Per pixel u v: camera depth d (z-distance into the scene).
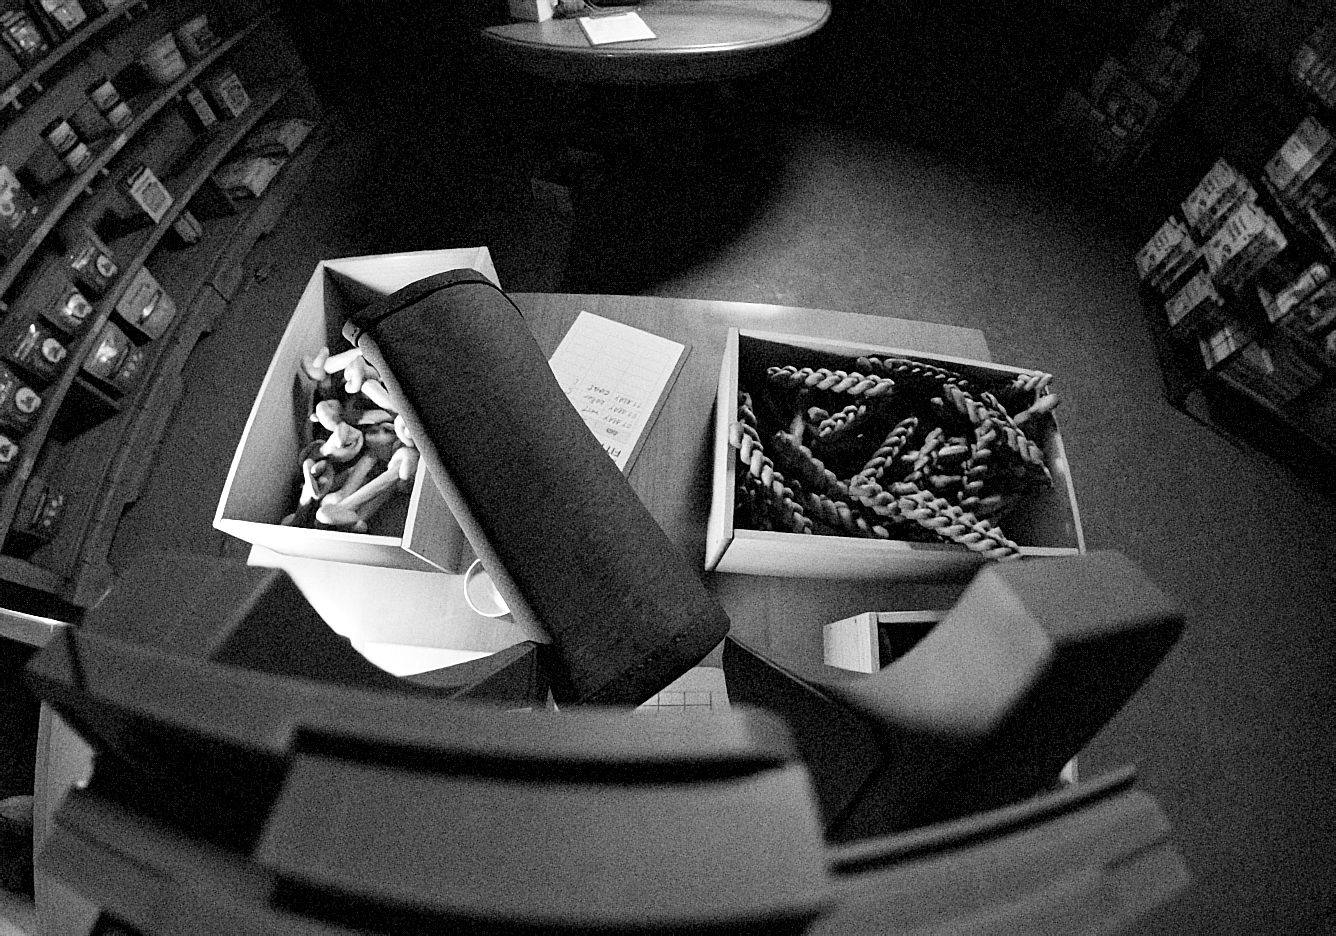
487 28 1.041
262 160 1.720
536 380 0.151
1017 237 1.785
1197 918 0.660
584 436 0.148
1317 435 1.115
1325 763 0.759
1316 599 1.036
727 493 0.398
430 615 0.483
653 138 1.614
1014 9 3.737
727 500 0.396
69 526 1.059
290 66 1.703
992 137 2.175
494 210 1.794
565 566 0.125
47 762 0.065
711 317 0.647
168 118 1.401
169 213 1.284
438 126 2.124
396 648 0.450
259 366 1.495
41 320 1.054
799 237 1.717
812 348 0.471
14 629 0.079
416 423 0.141
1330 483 1.213
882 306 1.576
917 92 2.352
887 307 1.575
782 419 0.478
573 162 1.828
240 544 1.218
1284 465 1.301
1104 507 1.253
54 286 0.920
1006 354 1.501
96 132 1.065
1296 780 0.768
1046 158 2.134
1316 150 0.652
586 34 0.981
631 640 0.118
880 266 1.662
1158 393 1.446
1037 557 0.373
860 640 0.380
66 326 0.988
